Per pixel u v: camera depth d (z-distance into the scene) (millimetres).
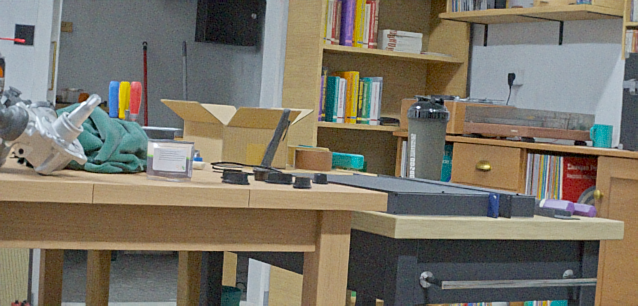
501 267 2162
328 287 1985
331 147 5644
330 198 1929
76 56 7101
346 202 1945
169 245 1861
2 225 1729
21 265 4662
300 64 5364
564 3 4821
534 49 5251
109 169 1959
